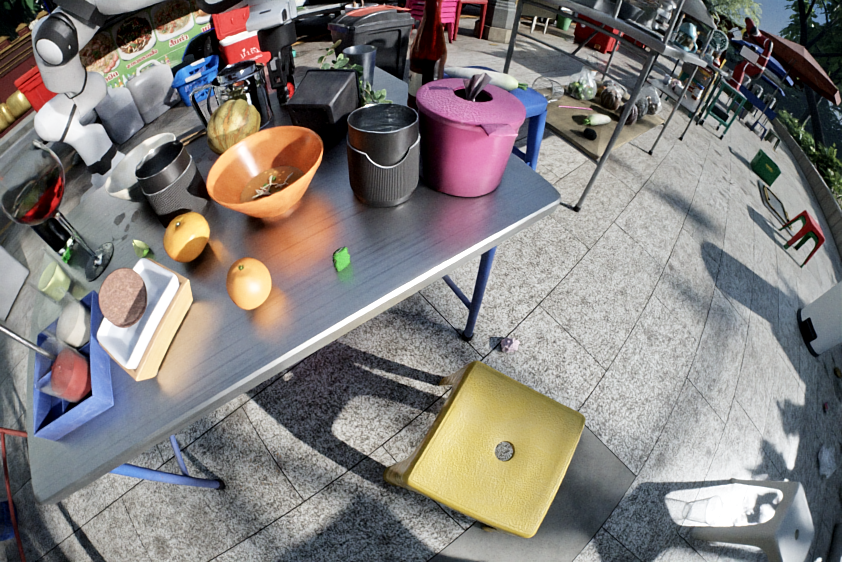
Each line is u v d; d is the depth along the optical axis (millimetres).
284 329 287
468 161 347
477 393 490
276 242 340
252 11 336
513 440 451
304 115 402
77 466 153
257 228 349
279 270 321
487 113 307
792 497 317
